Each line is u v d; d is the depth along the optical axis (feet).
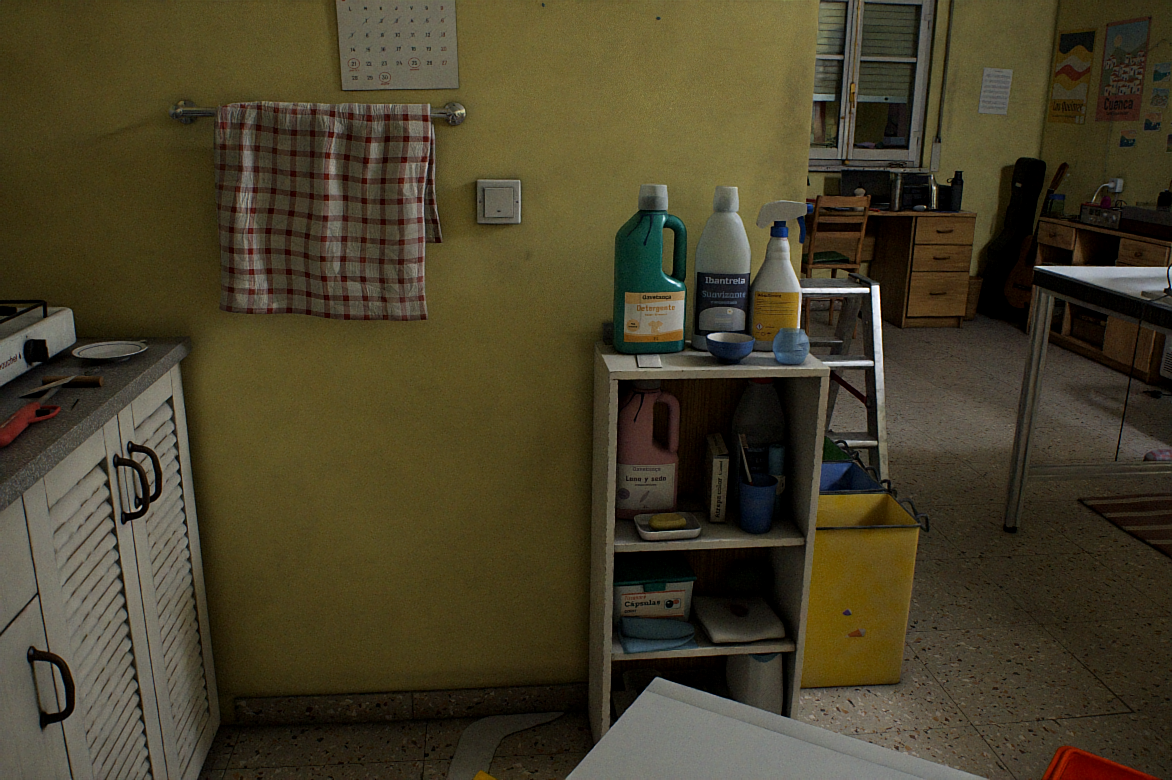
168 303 5.827
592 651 6.538
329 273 5.609
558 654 6.807
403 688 6.747
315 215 5.510
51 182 5.555
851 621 7.111
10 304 5.721
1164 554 9.544
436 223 5.741
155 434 5.452
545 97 5.738
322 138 5.389
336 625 6.554
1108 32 18.628
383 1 5.475
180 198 5.664
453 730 6.682
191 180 5.643
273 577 6.404
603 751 2.622
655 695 2.884
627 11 5.651
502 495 6.421
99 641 4.565
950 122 20.757
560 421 6.320
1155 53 17.307
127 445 4.929
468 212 5.878
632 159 5.898
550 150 5.828
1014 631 8.071
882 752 2.627
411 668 6.709
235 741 6.502
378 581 6.496
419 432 6.235
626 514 6.093
